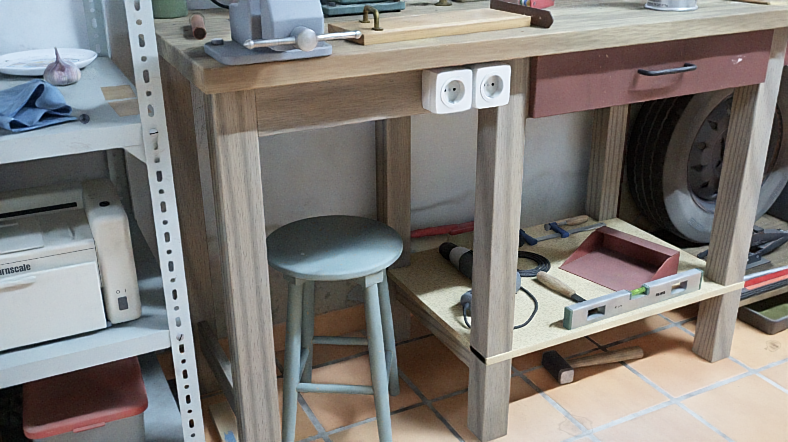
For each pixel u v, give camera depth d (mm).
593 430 1740
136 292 1266
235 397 1430
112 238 1215
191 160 1659
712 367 1961
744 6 1617
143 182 1744
